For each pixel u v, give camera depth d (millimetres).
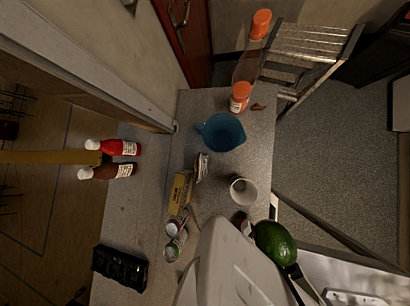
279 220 1116
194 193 448
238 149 420
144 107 277
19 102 2687
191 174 390
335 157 1049
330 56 502
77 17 164
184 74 553
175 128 498
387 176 948
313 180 1076
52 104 2323
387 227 920
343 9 861
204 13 824
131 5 245
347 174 1016
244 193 325
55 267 1861
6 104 2850
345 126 1051
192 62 677
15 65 137
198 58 789
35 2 129
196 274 71
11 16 102
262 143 400
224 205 414
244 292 69
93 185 1812
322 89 1126
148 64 312
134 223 507
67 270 1786
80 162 1439
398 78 950
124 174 472
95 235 1705
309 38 531
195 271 72
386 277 301
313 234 1038
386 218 926
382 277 303
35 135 2379
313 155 1094
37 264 1983
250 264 86
